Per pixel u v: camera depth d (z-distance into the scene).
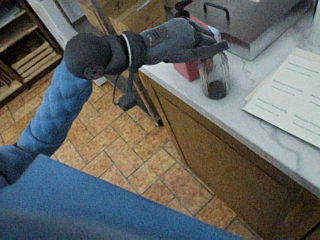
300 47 0.575
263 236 1.008
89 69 0.351
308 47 0.568
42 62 2.374
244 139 0.497
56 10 1.545
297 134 0.442
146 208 0.141
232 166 0.695
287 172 0.448
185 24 0.397
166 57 0.401
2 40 2.148
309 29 0.599
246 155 0.555
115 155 1.655
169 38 0.389
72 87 0.375
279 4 0.591
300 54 0.544
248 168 0.605
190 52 0.399
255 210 0.828
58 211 0.148
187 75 0.593
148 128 1.706
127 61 0.382
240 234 1.179
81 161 1.709
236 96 0.548
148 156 1.576
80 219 0.137
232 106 0.535
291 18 0.600
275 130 0.475
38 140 0.464
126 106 0.354
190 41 0.390
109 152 1.684
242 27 0.582
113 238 0.085
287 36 0.607
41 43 2.500
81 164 1.694
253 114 0.492
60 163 0.180
